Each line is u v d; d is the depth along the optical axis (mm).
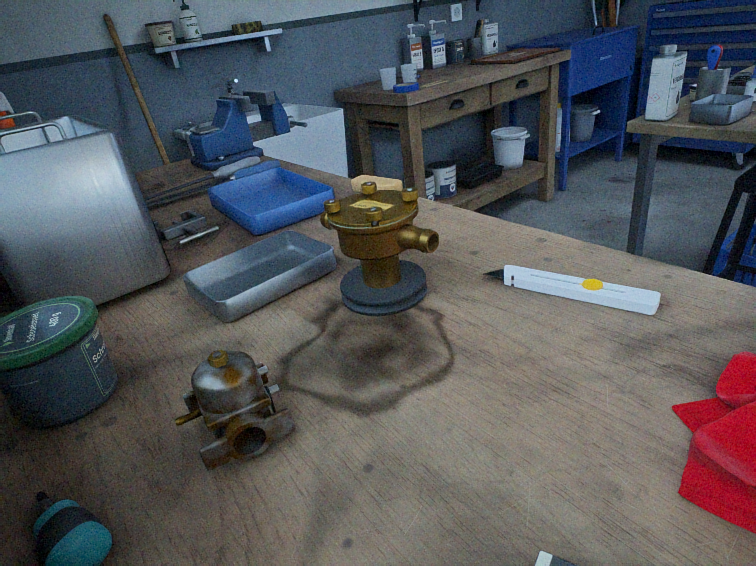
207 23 1993
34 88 1712
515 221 2846
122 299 623
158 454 381
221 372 351
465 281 550
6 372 387
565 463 326
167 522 326
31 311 444
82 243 564
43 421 418
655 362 398
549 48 2676
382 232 472
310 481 340
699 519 282
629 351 414
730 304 451
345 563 286
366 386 418
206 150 1141
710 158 3325
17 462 394
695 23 2901
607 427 347
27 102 1712
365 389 415
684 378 379
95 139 541
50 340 395
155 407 431
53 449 401
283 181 961
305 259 648
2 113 783
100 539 299
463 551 283
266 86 2224
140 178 1170
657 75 1330
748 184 1417
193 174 1137
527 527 291
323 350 472
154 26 1801
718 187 2889
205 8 1972
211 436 391
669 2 3003
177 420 373
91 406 432
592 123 3269
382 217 463
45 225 536
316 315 529
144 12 1847
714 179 3001
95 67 1803
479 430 360
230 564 295
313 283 593
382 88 2293
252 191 940
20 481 376
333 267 609
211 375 350
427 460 343
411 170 2273
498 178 2796
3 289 691
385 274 518
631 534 279
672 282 495
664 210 2714
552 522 292
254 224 737
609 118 3631
